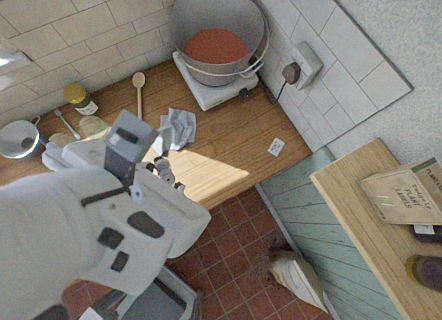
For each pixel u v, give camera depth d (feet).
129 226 0.542
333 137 2.022
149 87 2.630
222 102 2.589
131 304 4.206
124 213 0.564
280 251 4.751
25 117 2.446
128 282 0.588
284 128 2.512
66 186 0.499
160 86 2.635
